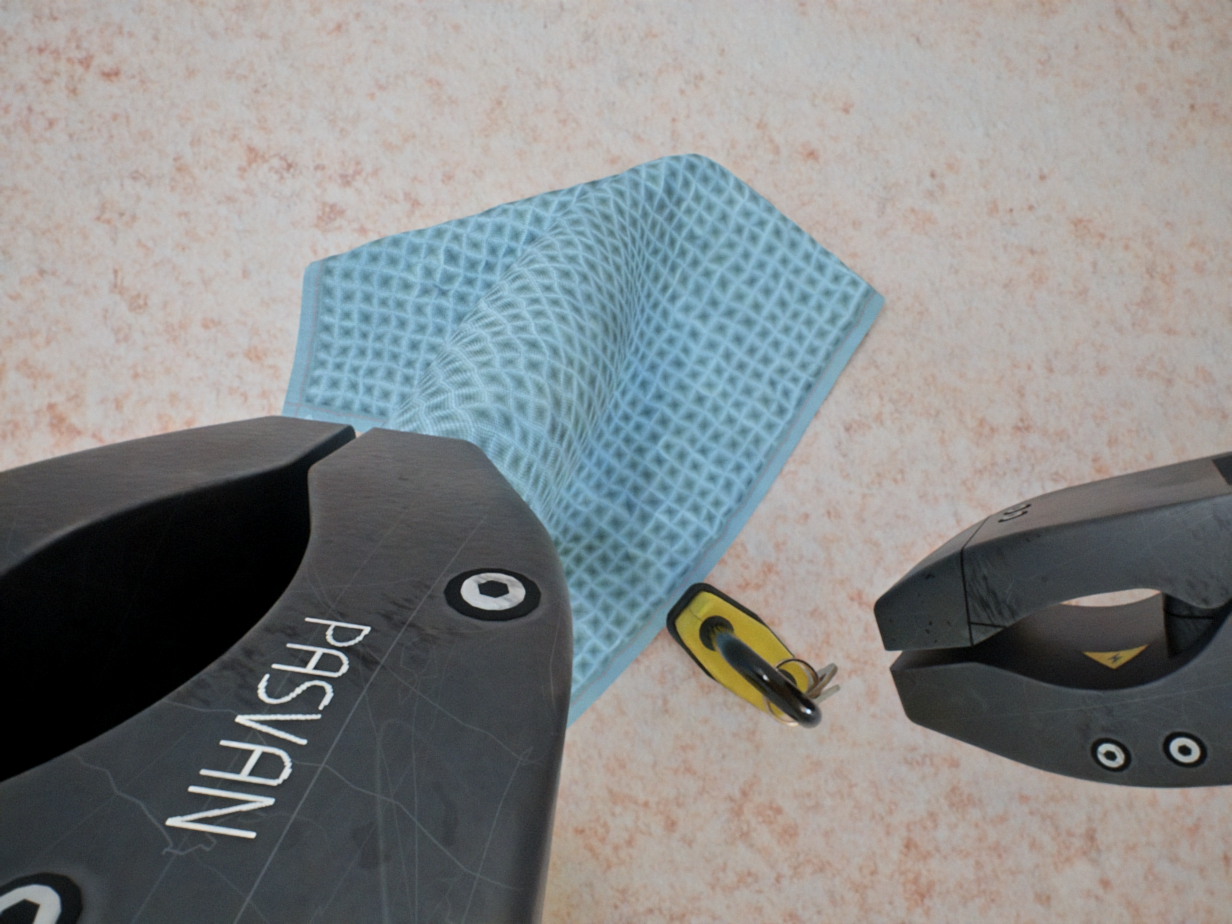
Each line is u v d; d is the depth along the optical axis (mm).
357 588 68
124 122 336
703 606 273
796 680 270
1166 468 239
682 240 319
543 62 340
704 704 321
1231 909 318
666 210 309
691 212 317
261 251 332
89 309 330
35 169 334
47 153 334
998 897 317
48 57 337
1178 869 319
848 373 332
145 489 81
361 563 72
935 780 320
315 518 80
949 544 246
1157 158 341
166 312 330
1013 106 341
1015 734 207
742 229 323
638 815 317
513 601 68
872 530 327
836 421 330
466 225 319
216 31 339
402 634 63
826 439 330
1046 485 329
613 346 253
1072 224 338
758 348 327
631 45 341
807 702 219
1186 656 186
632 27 342
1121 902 317
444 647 62
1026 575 199
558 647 65
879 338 333
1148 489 209
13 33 338
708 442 323
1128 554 185
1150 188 340
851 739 321
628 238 286
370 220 334
